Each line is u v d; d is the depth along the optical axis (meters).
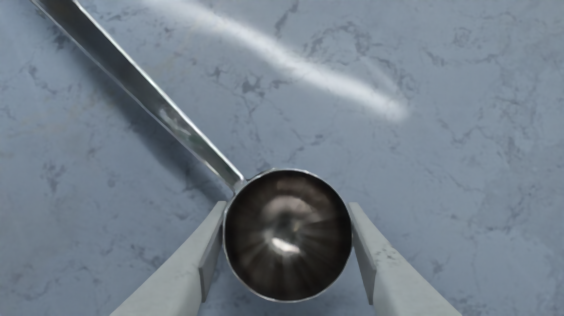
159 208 0.145
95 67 0.155
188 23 0.160
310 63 0.159
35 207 0.143
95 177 0.146
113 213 0.144
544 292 0.146
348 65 0.160
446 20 0.166
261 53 0.159
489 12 0.168
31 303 0.136
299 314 0.140
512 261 0.147
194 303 0.089
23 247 0.140
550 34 0.167
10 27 0.156
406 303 0.079
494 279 0.146
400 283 0.086
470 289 0.144
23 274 0.138
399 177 0.152
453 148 0.155
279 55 0.159
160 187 0.146
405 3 0.167
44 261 0.139
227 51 0.159
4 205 0.142
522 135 0.158
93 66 0.155
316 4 0.165
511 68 0.163
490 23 0.167
